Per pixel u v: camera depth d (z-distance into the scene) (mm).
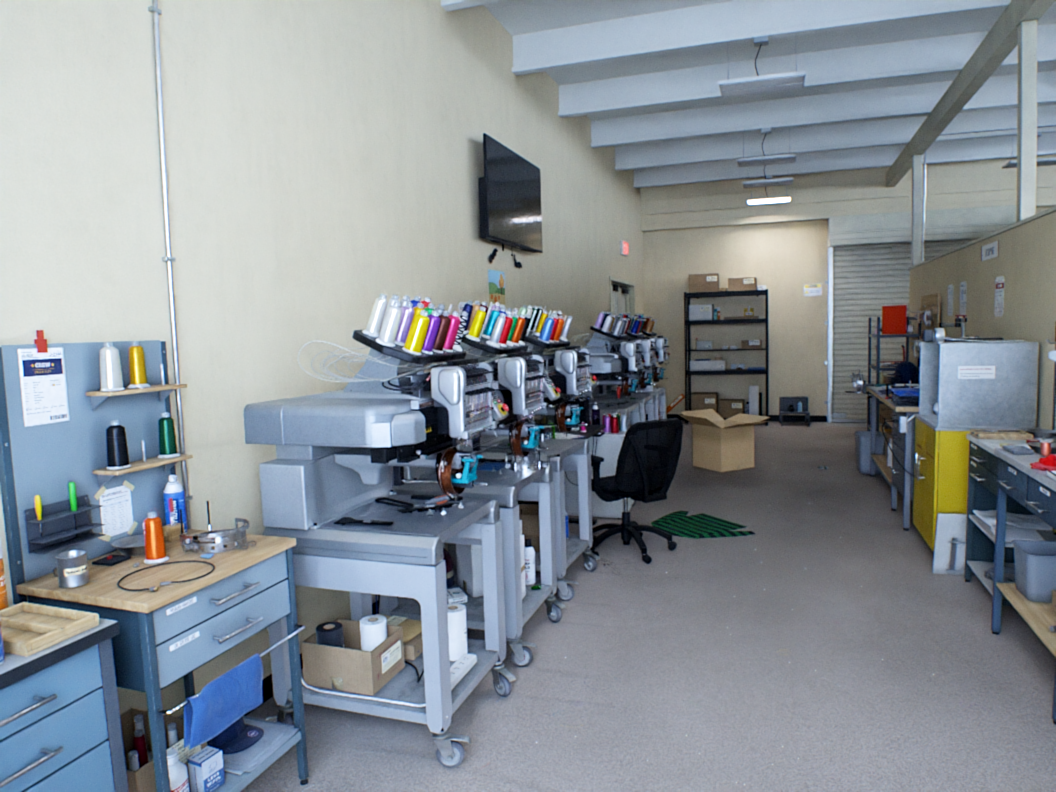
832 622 3622
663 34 5439
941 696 2854
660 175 10675
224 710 1980
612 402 6641
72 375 2115
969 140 9341
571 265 7509
